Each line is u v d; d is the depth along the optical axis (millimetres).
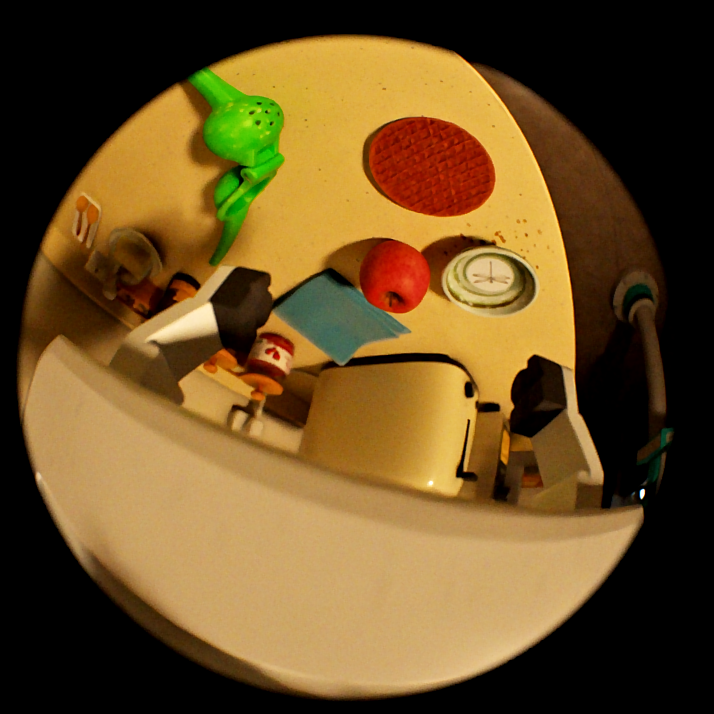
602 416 2353
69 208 218
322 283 350
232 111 116
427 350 440
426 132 153
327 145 187
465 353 419
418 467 377
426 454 380
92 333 413
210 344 80
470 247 227
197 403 608
